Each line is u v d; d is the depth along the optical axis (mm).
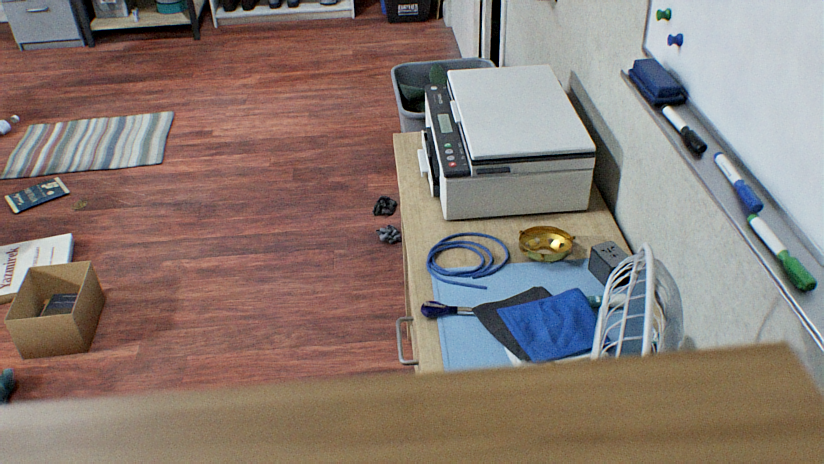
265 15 4649
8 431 192
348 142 3369
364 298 2491
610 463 178
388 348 2296
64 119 3666
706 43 1068
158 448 187
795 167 864
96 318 2424
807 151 837
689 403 192
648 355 207
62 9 4290
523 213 1566
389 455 183
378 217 2876
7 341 2376
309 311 2448
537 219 1563
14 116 3612
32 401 2164
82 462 184
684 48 1144
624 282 1368
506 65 2708
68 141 3461
